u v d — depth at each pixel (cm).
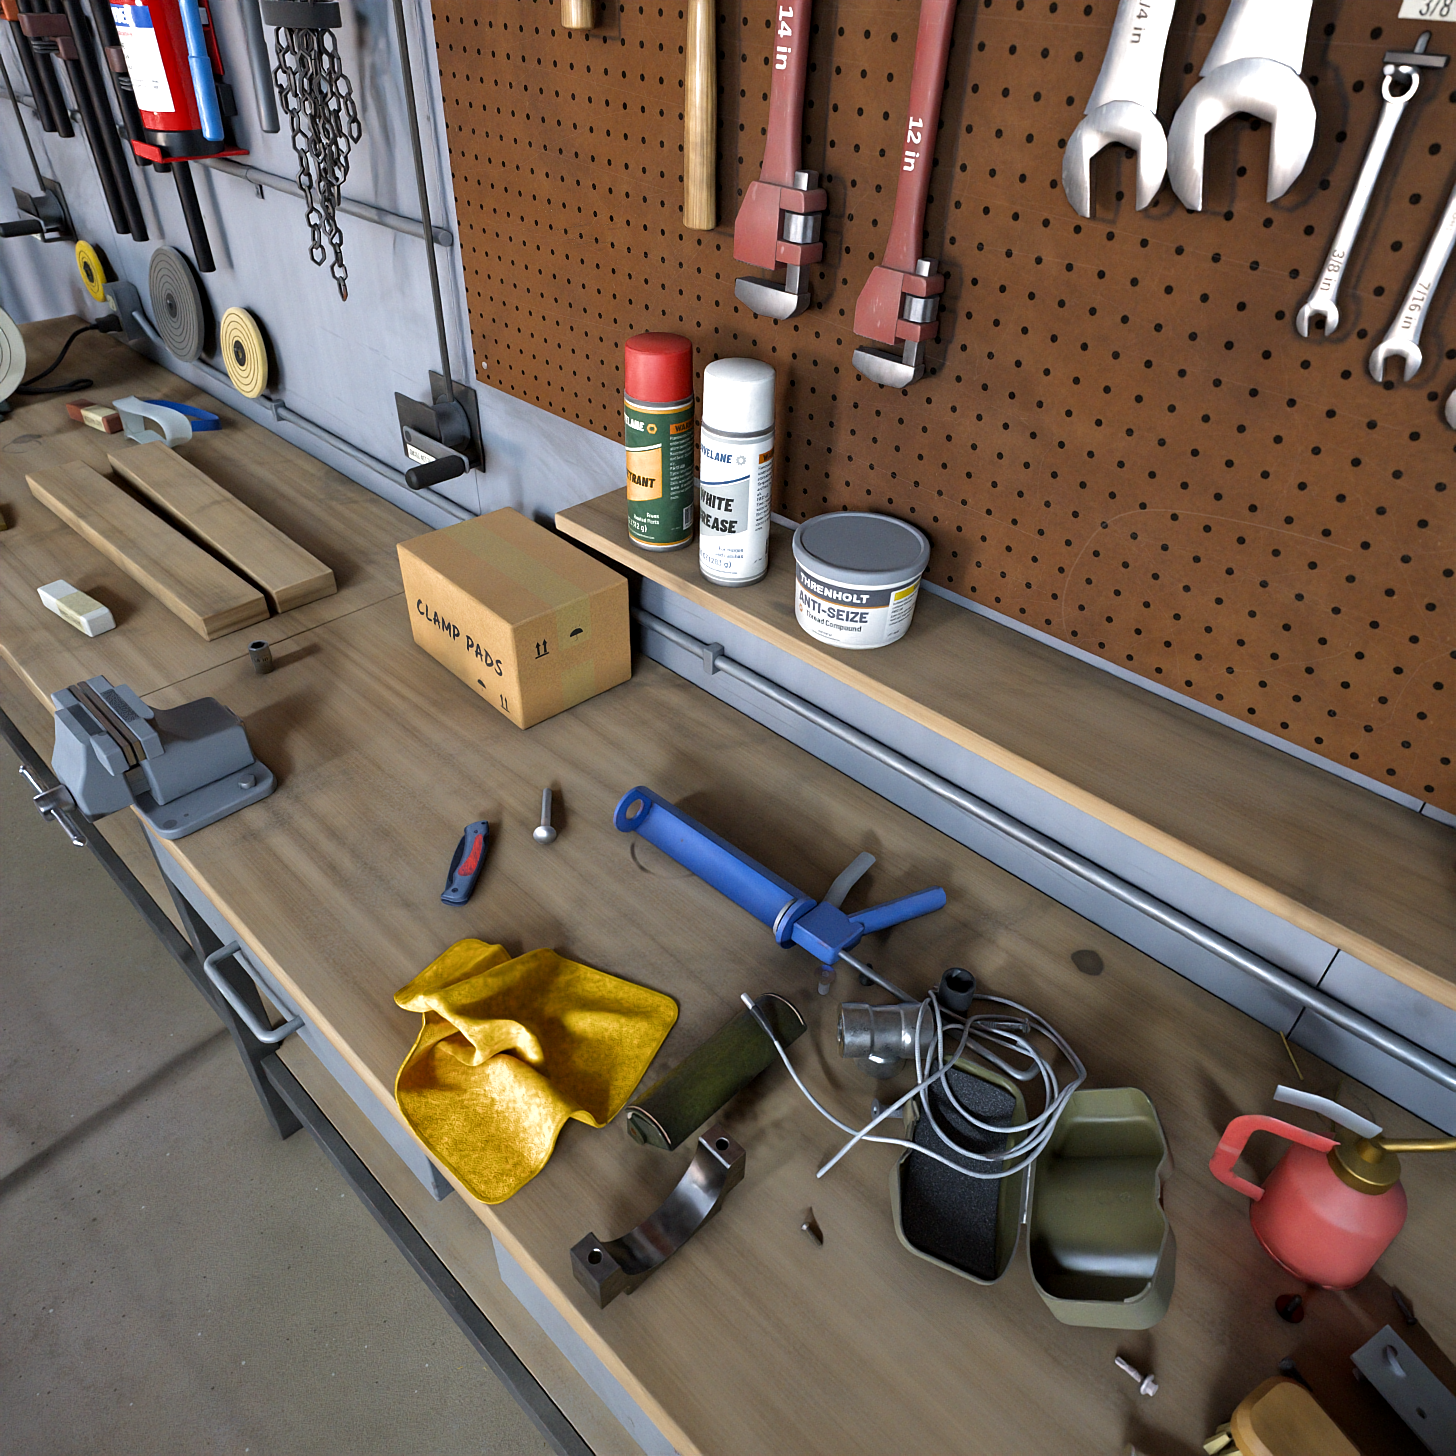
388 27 121.2
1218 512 75.3
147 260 202.2
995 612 96.2
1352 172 61.2
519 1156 82.1
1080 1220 76.3
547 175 109.4
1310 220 63.7
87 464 172.5
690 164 90.7
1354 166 61.0
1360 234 62.2
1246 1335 73.4
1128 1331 73.4
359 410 167.2
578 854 109.2
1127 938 101.9
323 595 147.9
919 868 109.1
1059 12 68.5
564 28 99.0
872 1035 86.0
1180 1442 68.1
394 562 157.1
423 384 150.0
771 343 97.8
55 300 253.7
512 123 109.7
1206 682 81.7
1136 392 75.7
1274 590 74.9
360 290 151.0
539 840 109.2
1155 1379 71.0
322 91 126.6
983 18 72.0
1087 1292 73.6
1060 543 85.4
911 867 109.2
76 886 225.5
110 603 145.4
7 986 204.3
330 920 101.0
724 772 120.5
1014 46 71.4
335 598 148.3
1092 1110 84.0
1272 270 66.3
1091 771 79.4
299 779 117.2
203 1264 163.6
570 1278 75.1
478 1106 85.4
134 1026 197.9
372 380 160.0
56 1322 156.3
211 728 112.4
